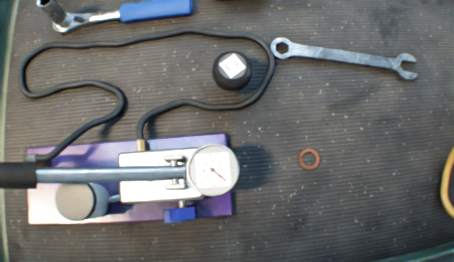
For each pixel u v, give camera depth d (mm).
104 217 432
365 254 435
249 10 502
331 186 453
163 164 396
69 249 435
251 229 442
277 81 480
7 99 475
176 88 478
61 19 462
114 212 434
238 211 447
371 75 483
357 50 491
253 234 441
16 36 495
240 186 453
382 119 471
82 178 330
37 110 472
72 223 431
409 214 445
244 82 429
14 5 509
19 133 465
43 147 450
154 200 389
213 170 377
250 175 456
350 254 435
